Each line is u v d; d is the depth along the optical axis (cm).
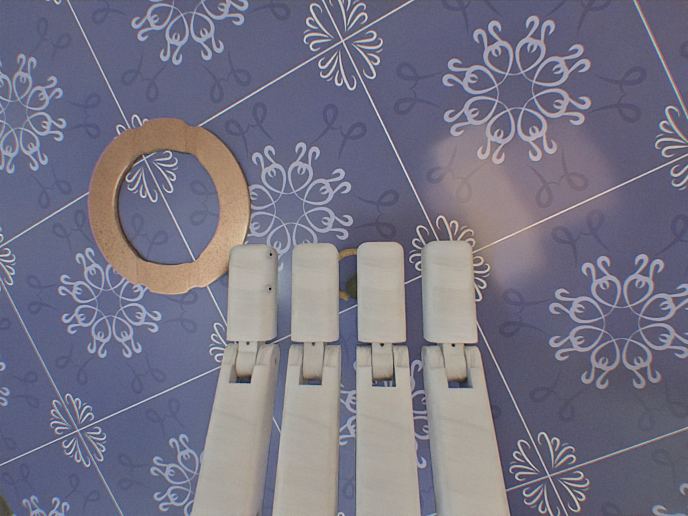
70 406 18.5
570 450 15.2
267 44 15.3
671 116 13.5
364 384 7.7
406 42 14.5
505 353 15.2
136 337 17.6
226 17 15.4
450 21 14.2
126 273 16.9
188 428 17.7
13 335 18.6
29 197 17.6
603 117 13.8
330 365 8.2
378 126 15.0
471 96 14.4
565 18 13.6
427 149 14.8
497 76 14.2
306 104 15.3
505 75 14.1
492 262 14.9
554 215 14.4
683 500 14.7
